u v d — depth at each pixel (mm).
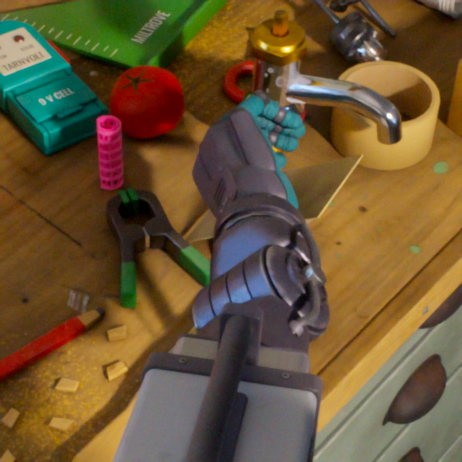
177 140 1176
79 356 1009
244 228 890
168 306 1046
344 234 1108
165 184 1138
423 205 1135
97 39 1248
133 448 649
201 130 1186
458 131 1194
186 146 1171
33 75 1181
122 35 1253
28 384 989
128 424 669
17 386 987
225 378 656
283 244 875
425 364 1342
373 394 1263
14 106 1165
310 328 839
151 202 1097
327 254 1092
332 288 1067
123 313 1039
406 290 1069
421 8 1323
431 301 1085
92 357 1009
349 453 1289
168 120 1146
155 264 1076
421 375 1334
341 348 1025
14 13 1276
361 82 1190
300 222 913
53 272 1065
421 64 1263
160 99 1134
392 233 1111
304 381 710
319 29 1292
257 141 953
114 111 1146
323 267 1082
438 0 1293
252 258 845
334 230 1111
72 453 950
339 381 1005
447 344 1380
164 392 693
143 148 1167
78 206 1116
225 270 891
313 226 1113
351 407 1222
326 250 1095
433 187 1151
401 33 1294
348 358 1019
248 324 707
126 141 1172
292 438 668
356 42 1232
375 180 1153
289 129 1034
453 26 1305
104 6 1285
